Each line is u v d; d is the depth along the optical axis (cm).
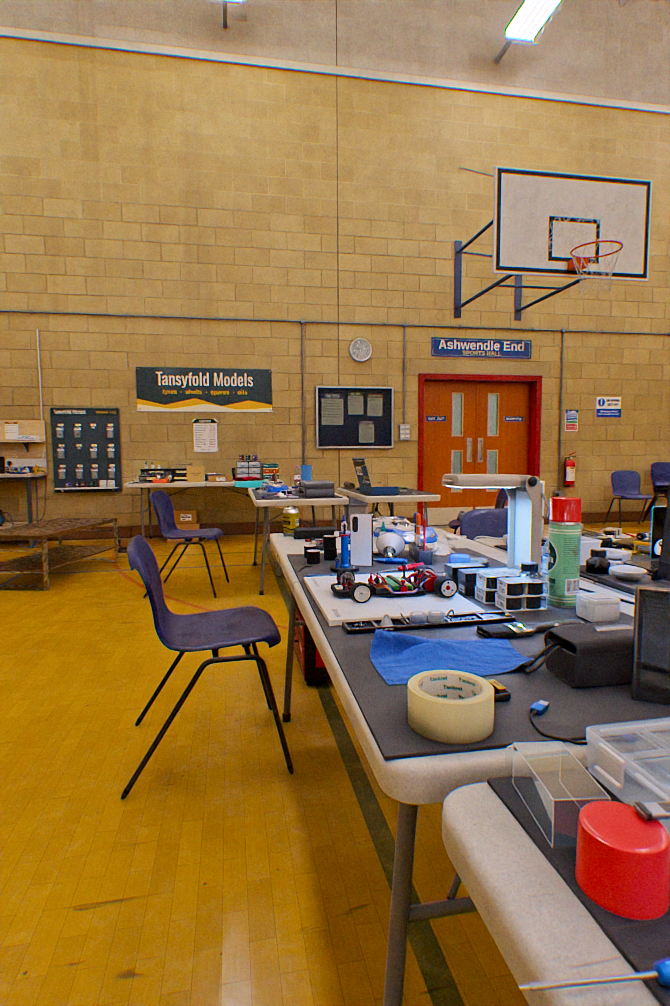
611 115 795.5
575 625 86.7
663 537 140.0
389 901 136.0
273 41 706.0
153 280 704.3
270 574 502.0
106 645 319.1
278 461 751.9
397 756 63.0
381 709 74.3
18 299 678.6
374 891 139.2
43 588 451.9
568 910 42.1
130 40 676.7
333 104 725.6
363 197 742.6
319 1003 111.0
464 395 809.5
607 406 832.8
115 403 708.5
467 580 131.7
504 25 757.1
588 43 780.4
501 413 822.2
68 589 451.7
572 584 120.7
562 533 120.1
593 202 589.1
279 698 248.7
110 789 182.2
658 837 42.0
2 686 263.7
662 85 805.7
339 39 720.1
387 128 740.6
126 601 413.8
